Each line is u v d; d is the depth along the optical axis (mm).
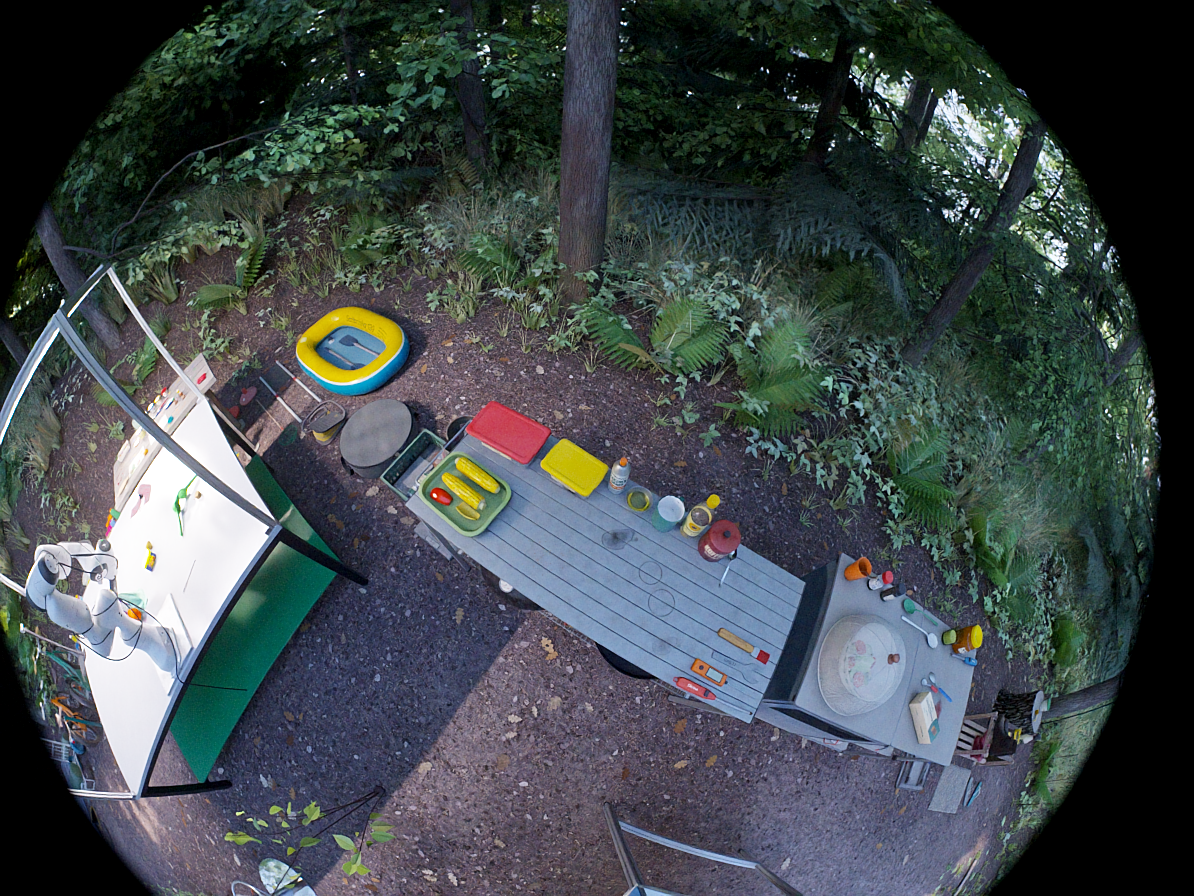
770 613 931
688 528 997
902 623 858
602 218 2138
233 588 879
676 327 2363
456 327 2701
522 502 1096
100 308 1064
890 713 704
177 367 1076
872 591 927
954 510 1720
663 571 1000
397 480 2006
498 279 2809
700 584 980
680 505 1021
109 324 1255
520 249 3045
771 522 1938
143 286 1488
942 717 640
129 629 500
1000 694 1070
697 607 947
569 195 1957
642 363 2512
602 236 2276
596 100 1353
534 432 1146
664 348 2322
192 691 1019
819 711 751
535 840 1100
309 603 1403
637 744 1367
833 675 802
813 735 1071
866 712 723
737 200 2896
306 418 2221
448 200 3720
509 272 2911
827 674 770
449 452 1177
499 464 1159
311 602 1407
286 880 651
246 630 1279
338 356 2517
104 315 1149
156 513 967
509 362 2496
